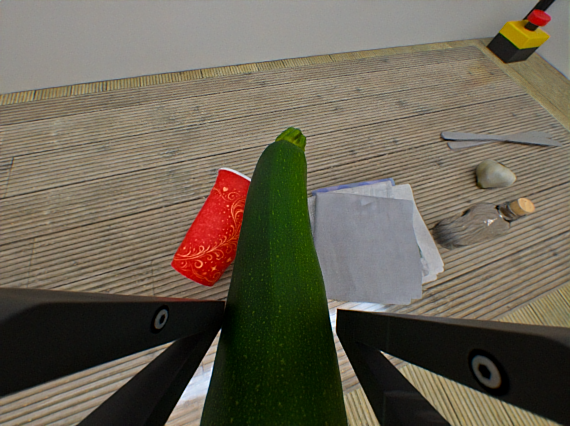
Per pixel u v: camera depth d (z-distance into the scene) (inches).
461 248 11.08
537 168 13.96
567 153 14.83
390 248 10.05
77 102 13.09
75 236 9.74
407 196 11.61
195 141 12.56
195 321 2.56
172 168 11.67
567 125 16.22
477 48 19.85
